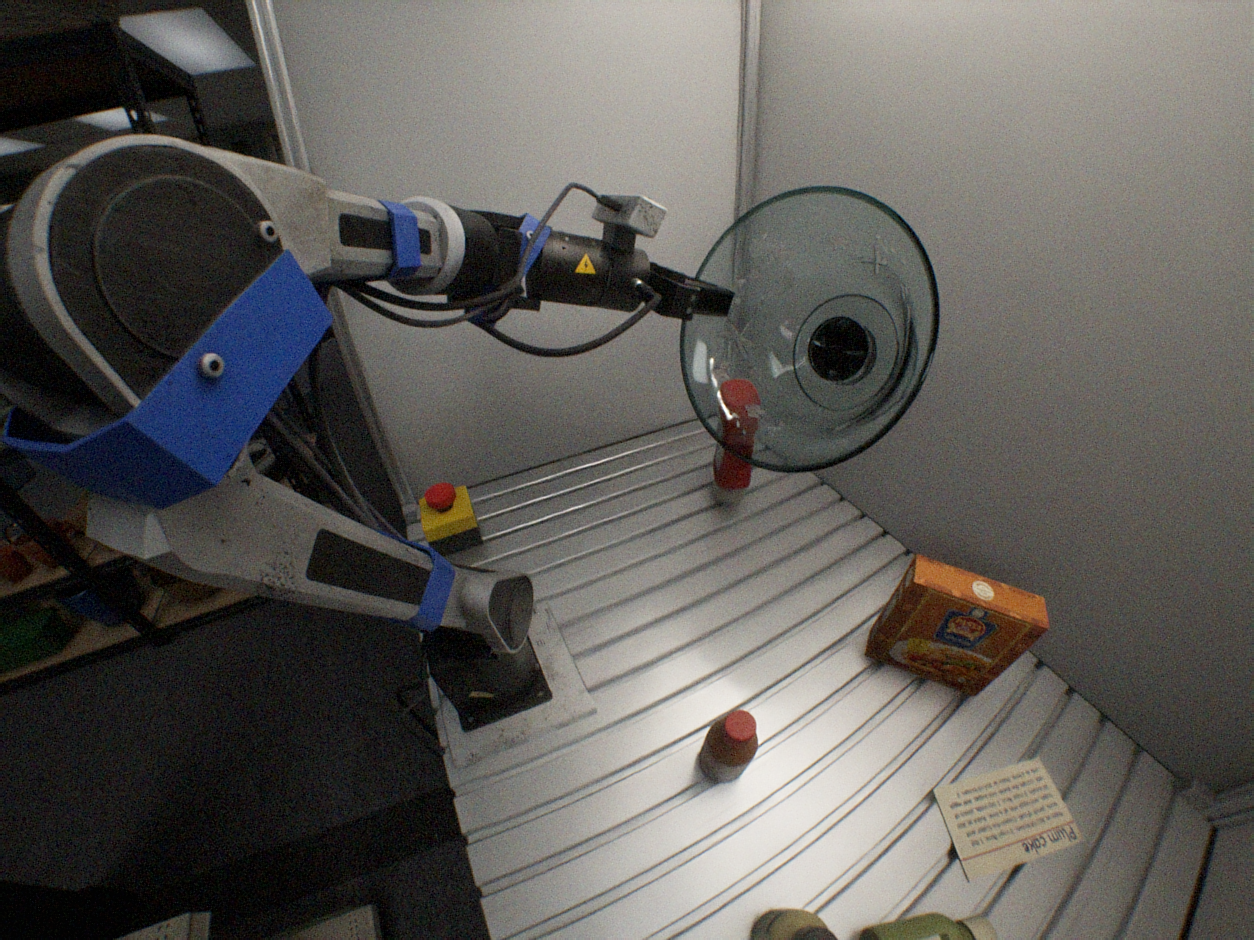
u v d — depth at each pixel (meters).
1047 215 0.263
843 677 0.381
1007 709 0.333
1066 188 0.243
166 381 0.069
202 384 0.078
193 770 0.871
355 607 0.164
